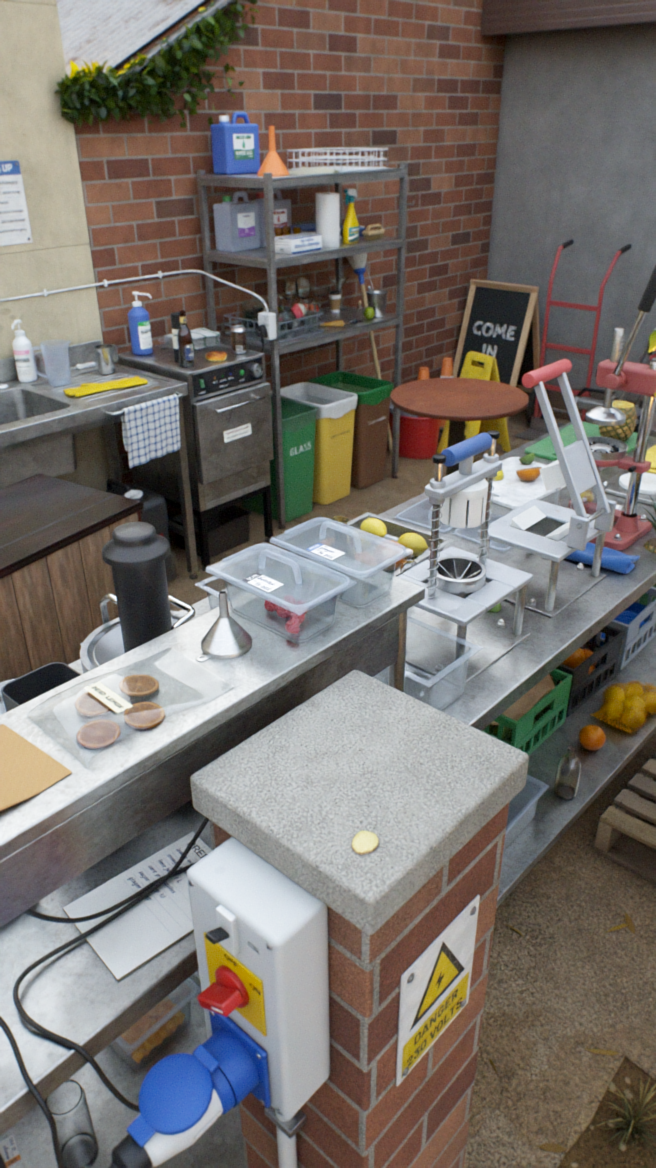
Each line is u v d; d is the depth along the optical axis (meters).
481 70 5.141
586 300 5.475
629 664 2.802
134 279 3.823
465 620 1.527
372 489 4.808
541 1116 1.780
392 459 4.906
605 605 1.849
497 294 5.573
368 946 0.838
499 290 5.561
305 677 1.103
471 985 1.110
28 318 3.526
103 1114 1.548
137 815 0.949
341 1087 0.992
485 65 5.153
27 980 1.055
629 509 2.104
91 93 3.339
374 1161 1.051
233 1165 1.470
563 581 1.934
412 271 5.270
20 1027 1.000
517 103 5.310
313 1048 0.933
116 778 0.882
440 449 5.297
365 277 4.970
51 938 1.109
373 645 1.200
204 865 0.888
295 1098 0.940
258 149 3.839
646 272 5.159
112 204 3.640
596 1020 1.968
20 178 3.313
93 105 3.356
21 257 3.421
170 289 3.997
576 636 1.741
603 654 2.592
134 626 1.210
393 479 4.938
